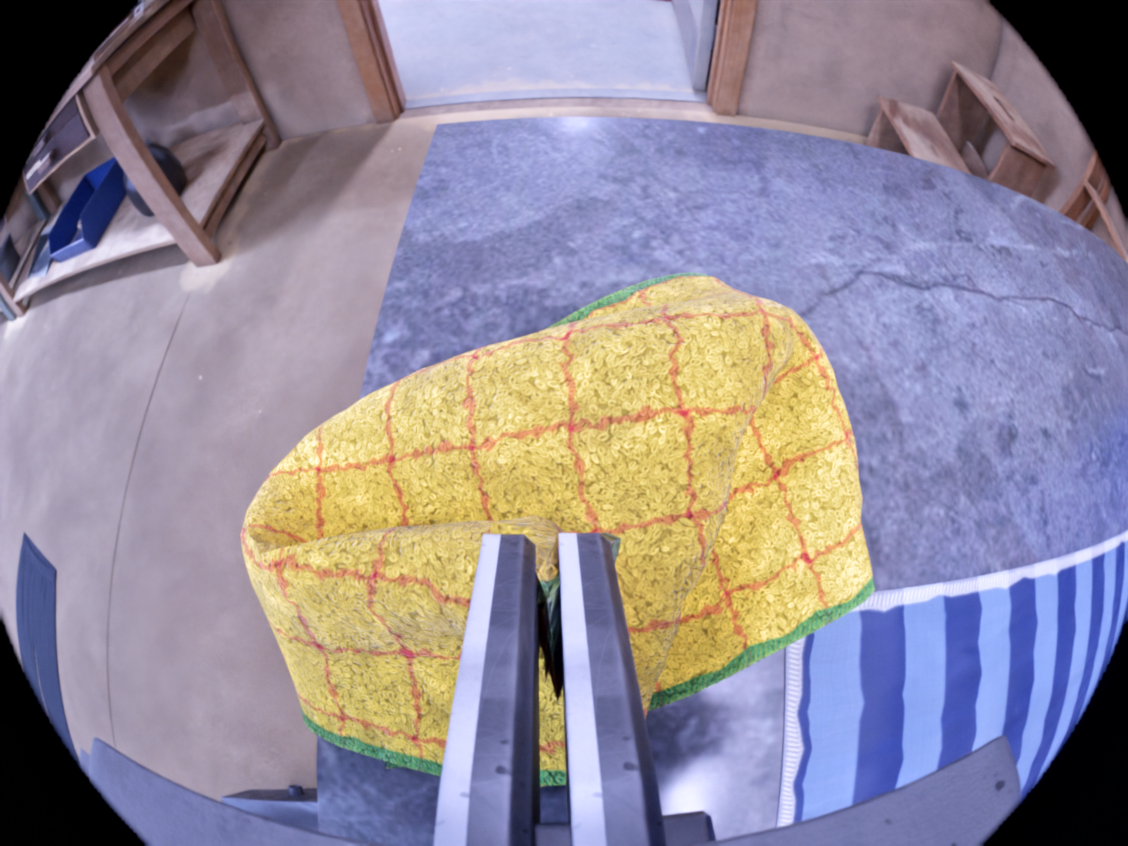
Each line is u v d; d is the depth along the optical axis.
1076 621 0.121
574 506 0.131
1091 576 0.127
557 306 0.186
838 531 0.136
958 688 0.122
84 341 1.209
